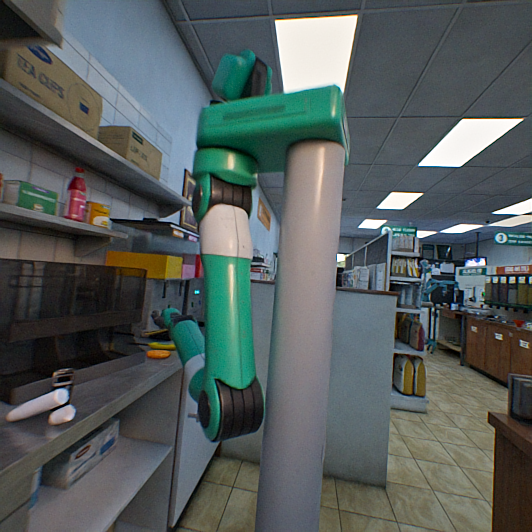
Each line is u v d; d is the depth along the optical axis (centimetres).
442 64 218.0
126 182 154.9
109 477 98.6
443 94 251.2
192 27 203.0
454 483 179.0
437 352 549.3
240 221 56.5
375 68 227.6
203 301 196.7
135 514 119.5
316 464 48.1
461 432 244.7
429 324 618.3
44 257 115.7
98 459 104.5
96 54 135.1
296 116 47.6
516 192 472.2
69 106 98.3
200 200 57.4
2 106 85.6
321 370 48.8
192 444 133.9
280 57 223.7
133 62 161.6
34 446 51.2
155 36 180.5
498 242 597.8
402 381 285.6
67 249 126.3
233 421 43.4
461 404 305.6
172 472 118.9
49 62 90.0
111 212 152.0
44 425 57.8
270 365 51.6
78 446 96.0
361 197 572.6
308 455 47.2
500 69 218.0
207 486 159.0
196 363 60.0
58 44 51.3
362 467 172.9
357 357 178.2
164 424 120.5
